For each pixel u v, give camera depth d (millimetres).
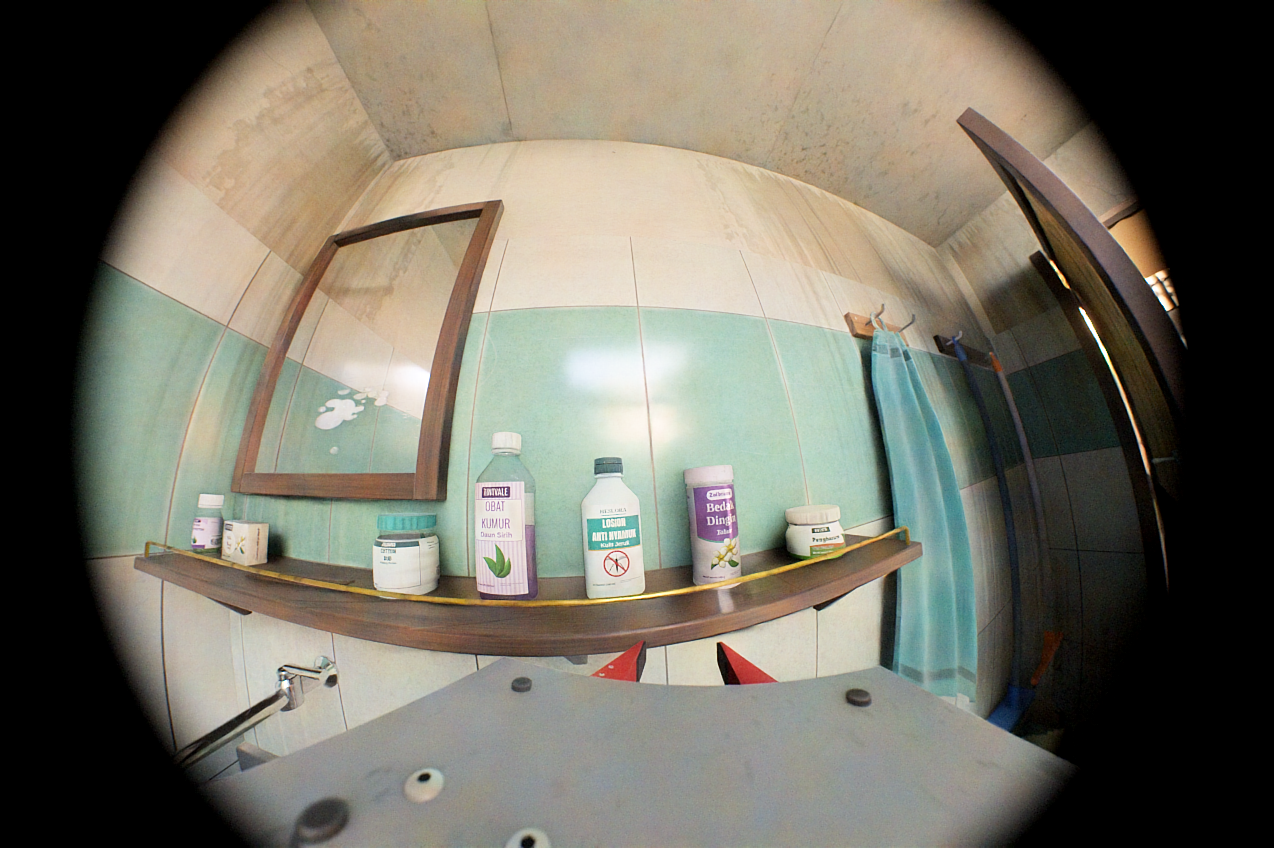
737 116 470
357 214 391
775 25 245
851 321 420
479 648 134
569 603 155
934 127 337
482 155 482
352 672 192
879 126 398
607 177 482
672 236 438
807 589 170
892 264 582
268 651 168
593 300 364
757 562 261
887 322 467
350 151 323
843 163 541
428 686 208
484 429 298
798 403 362
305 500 237
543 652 139
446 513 268
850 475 343
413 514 212
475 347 324
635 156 531
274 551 209
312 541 226
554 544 276
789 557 257
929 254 714
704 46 312
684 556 289
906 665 229
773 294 419
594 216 432
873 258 562
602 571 205
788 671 260
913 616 246
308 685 149
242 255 188
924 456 316
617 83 399
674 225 450
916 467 322
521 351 330
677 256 412
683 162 550
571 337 344
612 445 312
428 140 442
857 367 405
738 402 348
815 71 319
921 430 325
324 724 159
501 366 321
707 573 213
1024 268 430
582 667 242
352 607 138
